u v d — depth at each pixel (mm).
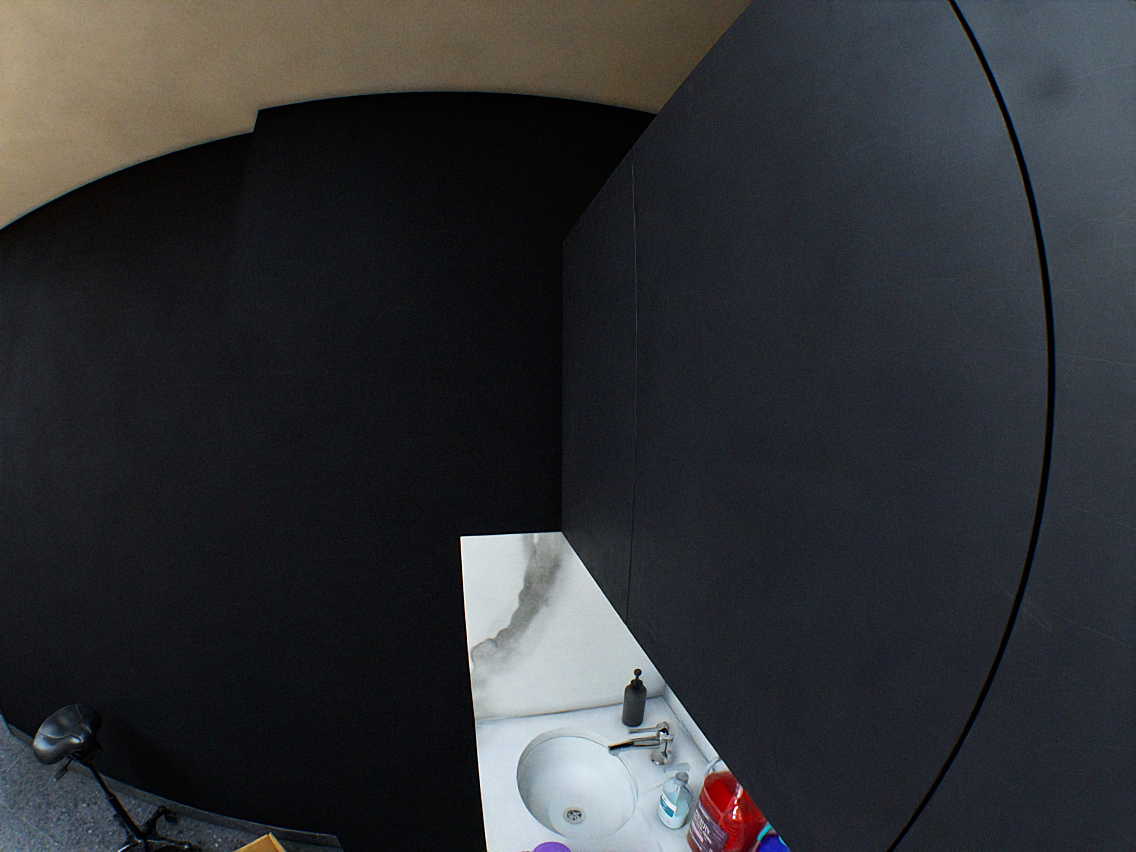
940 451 176
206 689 1117
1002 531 135
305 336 975
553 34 732
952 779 125
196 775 1131
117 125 614
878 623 211
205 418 1040
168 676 1080
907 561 196
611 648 1229
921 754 153
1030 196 99
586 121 1030
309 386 993
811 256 266
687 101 396
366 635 1095
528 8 640
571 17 671
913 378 193
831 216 238
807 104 230
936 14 95
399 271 1000
